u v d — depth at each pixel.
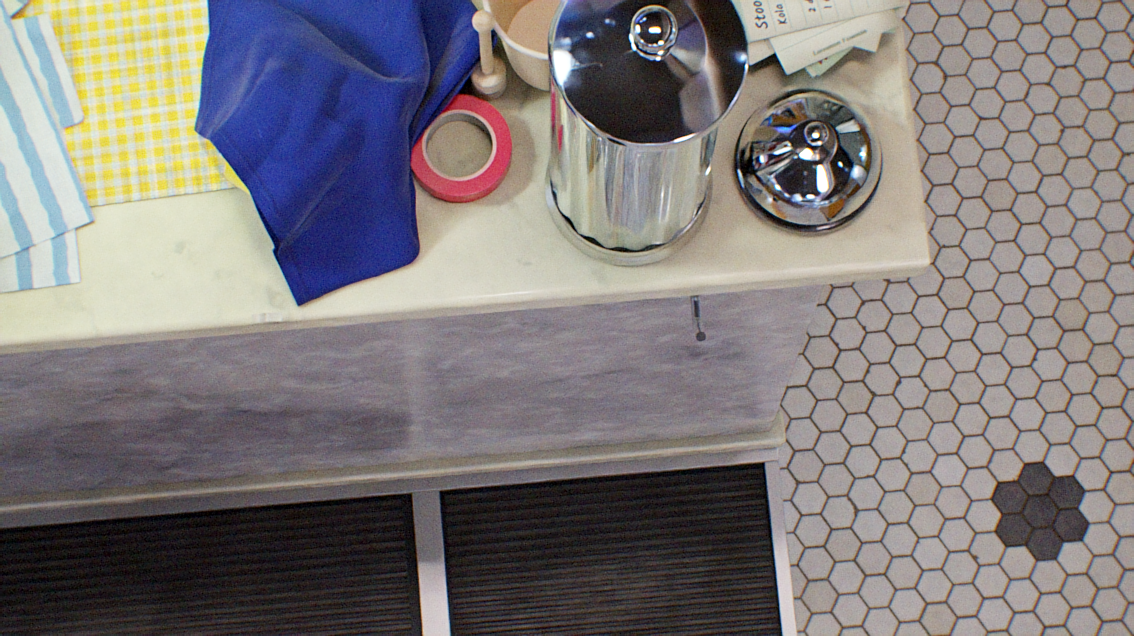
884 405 2.571
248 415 2.048
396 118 1.579
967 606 2.528
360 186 1.586
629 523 2.288
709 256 1.622
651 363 1.997
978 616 2.526
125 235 1.625
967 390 2.574
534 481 2.297
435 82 1.621
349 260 1.610
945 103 2.638
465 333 1.858
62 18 1.654
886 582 2.533
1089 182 2.620
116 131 1.638
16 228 1.622
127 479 2.244
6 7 1.650
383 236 1.605
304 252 1.604
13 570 2.282
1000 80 2.643
